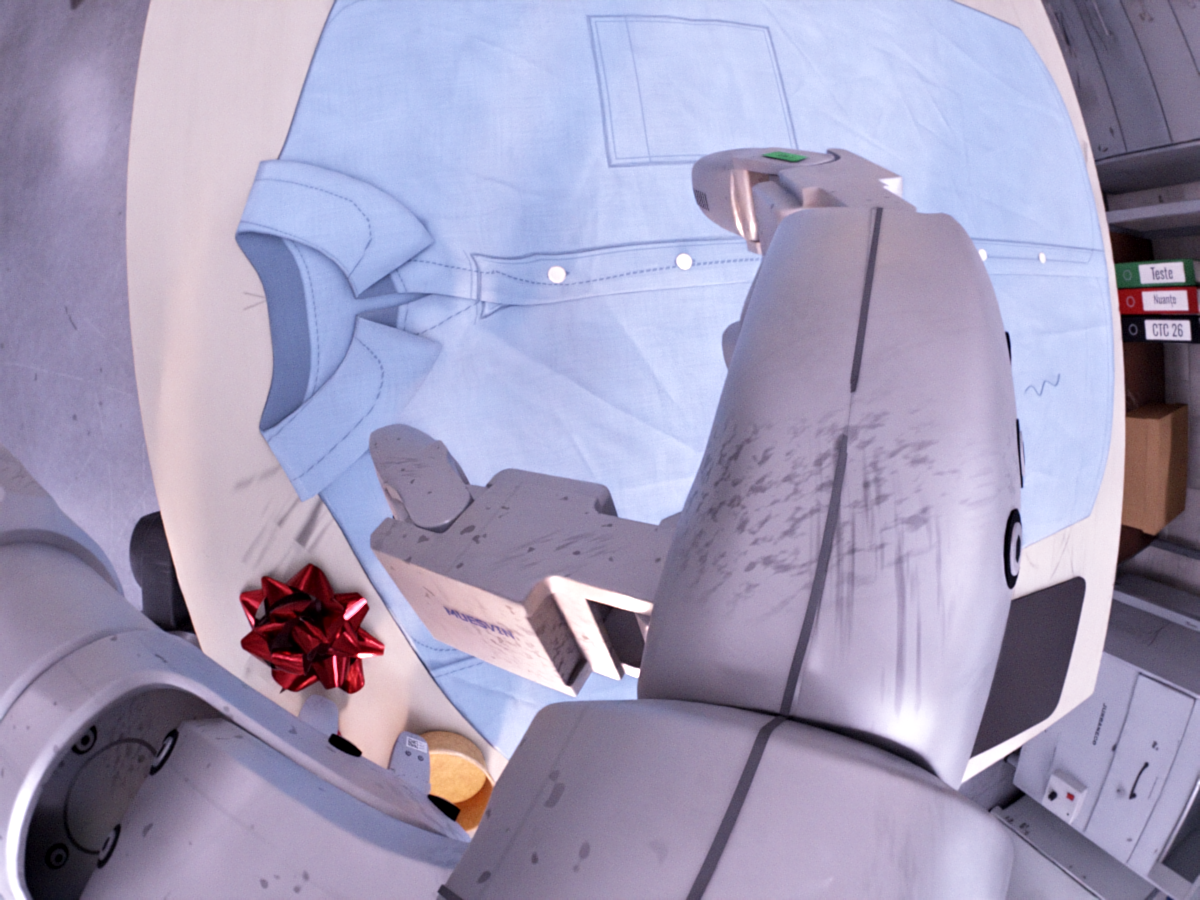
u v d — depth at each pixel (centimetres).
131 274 28.8
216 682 6.2
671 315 36.8
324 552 34.2
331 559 34.4
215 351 31.1
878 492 5.2
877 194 9.2
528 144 33.3
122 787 5.9
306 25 28.9
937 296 6.0
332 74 29.8
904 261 6.6
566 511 9.1
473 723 37.7
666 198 35.6
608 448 37.0
